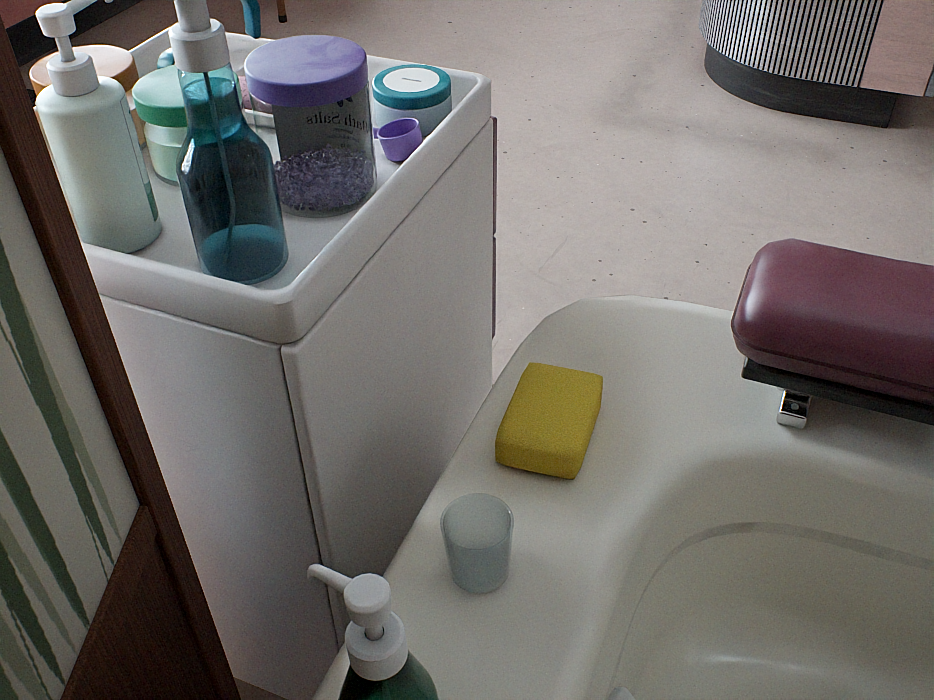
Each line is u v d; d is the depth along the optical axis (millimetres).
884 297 666
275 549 808
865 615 746
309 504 741
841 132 2119
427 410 914
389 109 817
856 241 1782
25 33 2476
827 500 702
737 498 712
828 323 653
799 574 747
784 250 715
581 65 2423
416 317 822
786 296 669
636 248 1776
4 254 523
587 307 833
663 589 719
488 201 931
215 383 685
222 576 883
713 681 752
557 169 2011
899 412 671
